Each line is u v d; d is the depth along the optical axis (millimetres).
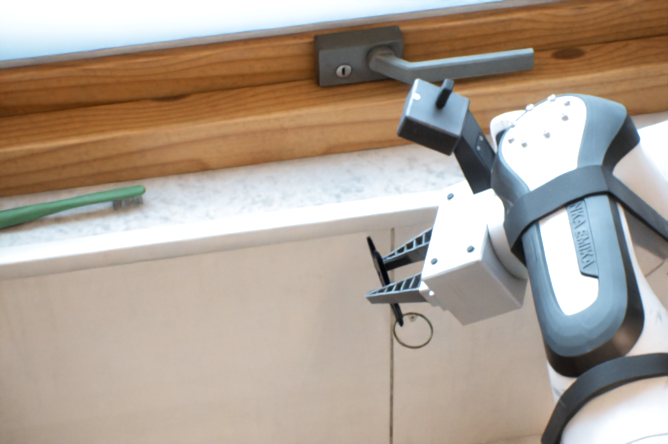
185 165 1391
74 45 1359
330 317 1436
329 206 1363
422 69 1354
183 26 1365
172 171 1393
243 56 1380
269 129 1379
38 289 1350
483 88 1392
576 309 921
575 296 928
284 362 1466
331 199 1371
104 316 1386
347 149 1410
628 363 885
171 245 1340
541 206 992
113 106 1384
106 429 1487
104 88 1378
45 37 1349
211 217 1358
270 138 1386
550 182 997
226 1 1355
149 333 1409
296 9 1374
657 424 862
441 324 1468
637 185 1039
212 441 1525
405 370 1503
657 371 882
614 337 894
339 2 1376
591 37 1433
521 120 1068
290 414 1517
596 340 897
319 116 1379
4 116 1380
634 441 860
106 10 1341
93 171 1377
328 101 1383
